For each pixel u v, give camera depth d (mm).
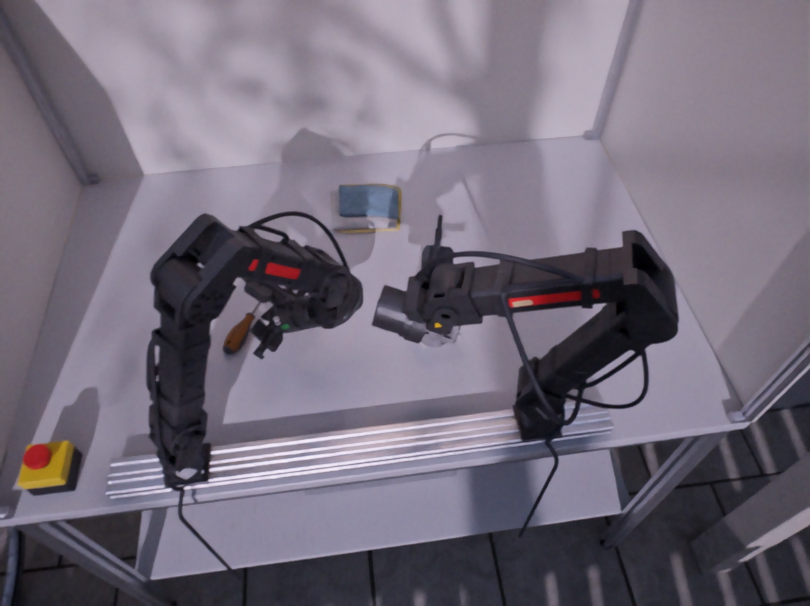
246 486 983
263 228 829
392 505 1566
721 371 1116
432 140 1498
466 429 1012
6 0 1103
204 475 957
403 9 1224
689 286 1204
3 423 1020
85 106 1295
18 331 1097
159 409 857
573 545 1724
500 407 1071
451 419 1024
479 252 687
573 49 1350
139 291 1235
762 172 955
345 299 1000
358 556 1707
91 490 978
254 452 987
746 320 1036
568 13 1280
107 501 967
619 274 671
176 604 1626
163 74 1263
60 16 1140
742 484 1833
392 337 1164
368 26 1243
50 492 968
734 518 1484
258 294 991
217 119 1367
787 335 939
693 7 1084
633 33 1310
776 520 1324
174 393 809
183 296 708
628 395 1086
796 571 1678
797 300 909
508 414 1029
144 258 1292
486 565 1692
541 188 1427
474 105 1433
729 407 1070
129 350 1146
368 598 1639
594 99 1466
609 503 1568
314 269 883
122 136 1367
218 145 1423
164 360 797
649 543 1728
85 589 1651
